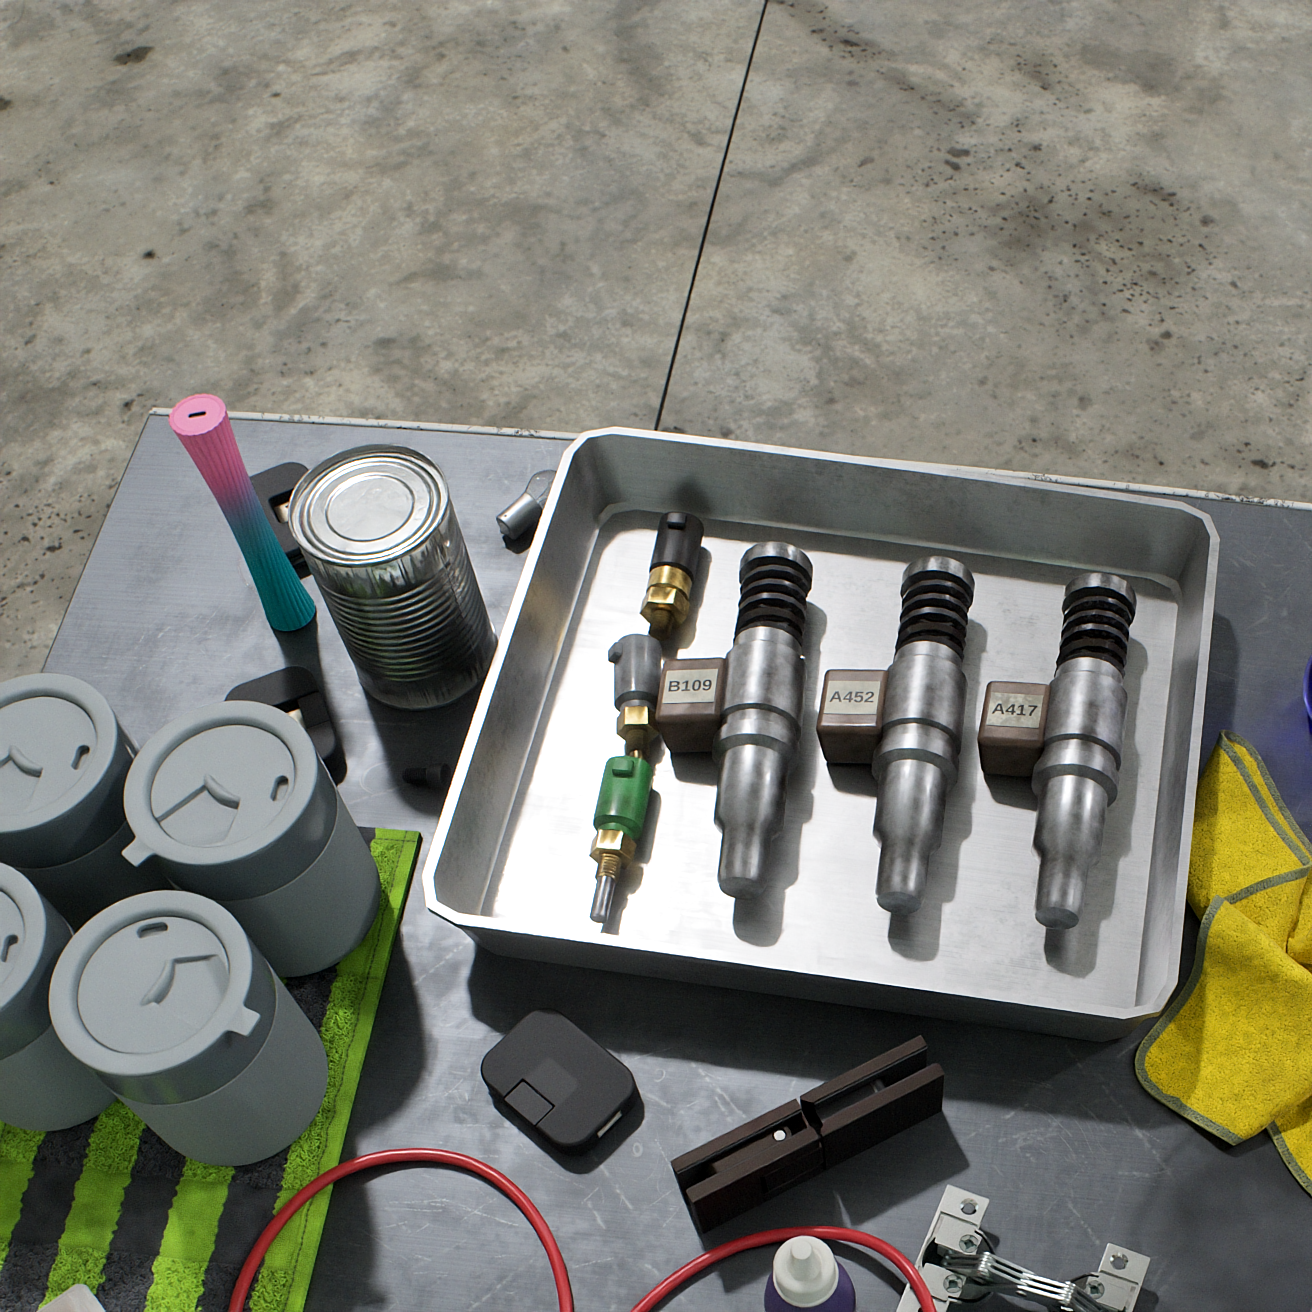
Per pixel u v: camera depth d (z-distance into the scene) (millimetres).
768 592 850
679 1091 755
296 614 838
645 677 813
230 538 869
